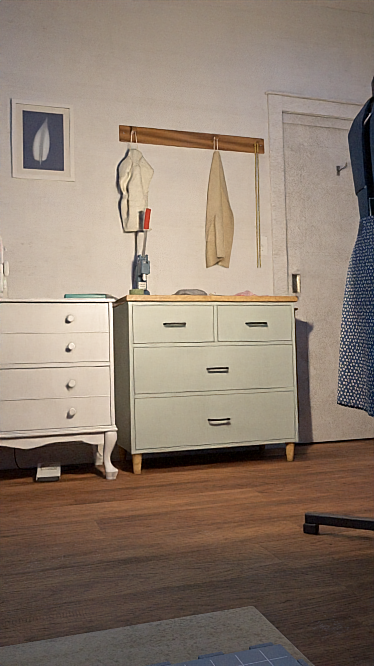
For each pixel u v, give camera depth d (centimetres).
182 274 337.0
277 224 354.6
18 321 262.0
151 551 168.7
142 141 331.8
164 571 152.7
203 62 347.4
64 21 323.8
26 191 313.2
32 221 313.3
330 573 148.4
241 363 297.3
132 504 223.2
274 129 357.2
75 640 60.7
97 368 271.5
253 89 356.3
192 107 343.9
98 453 308.5
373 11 381.1
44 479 267.9
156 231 333.6
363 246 171.6
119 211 327.8
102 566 157.5
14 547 175.4
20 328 262.1
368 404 164.3
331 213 371.1
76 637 61.3
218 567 154.6
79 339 269.7
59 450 310.3
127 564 158.6
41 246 314.1
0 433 256.6
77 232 320.2
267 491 238.8
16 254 310.0
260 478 264.2
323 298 366.4
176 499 229.3
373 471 273.3
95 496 237.7
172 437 284.6
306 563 155.9
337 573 148.3
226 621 64.2
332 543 171.7
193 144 340.9
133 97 333.5
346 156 376.5
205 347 291.9
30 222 313.0
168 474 278.3
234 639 60.1
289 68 364.5
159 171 335.9
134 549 170.8
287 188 362.7
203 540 177.5
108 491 246.0
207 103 346.9
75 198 320.8
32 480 272.4
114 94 330.2
